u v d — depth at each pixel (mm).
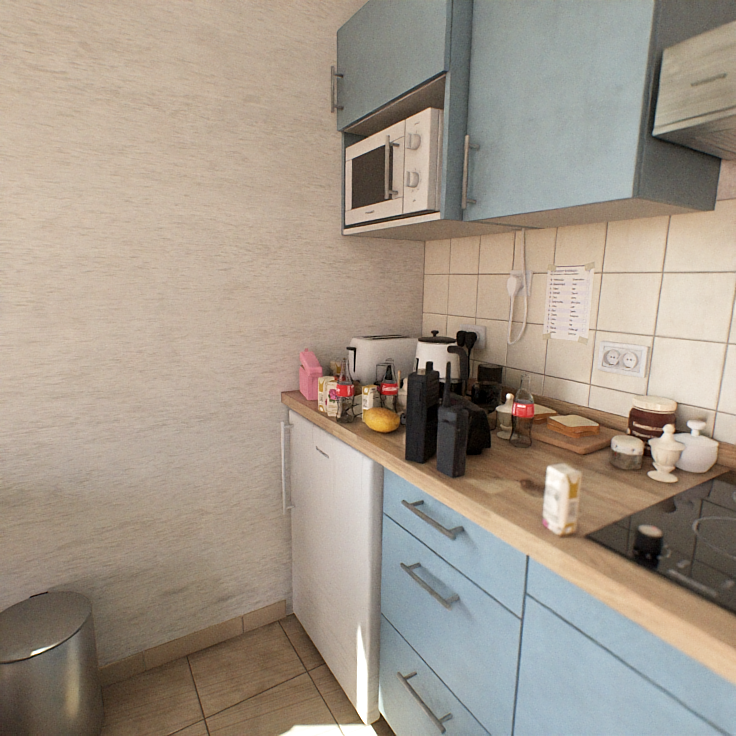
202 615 1618
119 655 1492
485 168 1130
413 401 983
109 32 1210
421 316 1903
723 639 516
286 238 1550
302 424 1519
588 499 848
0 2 1092
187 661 1581
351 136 1592
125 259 1315
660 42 807
